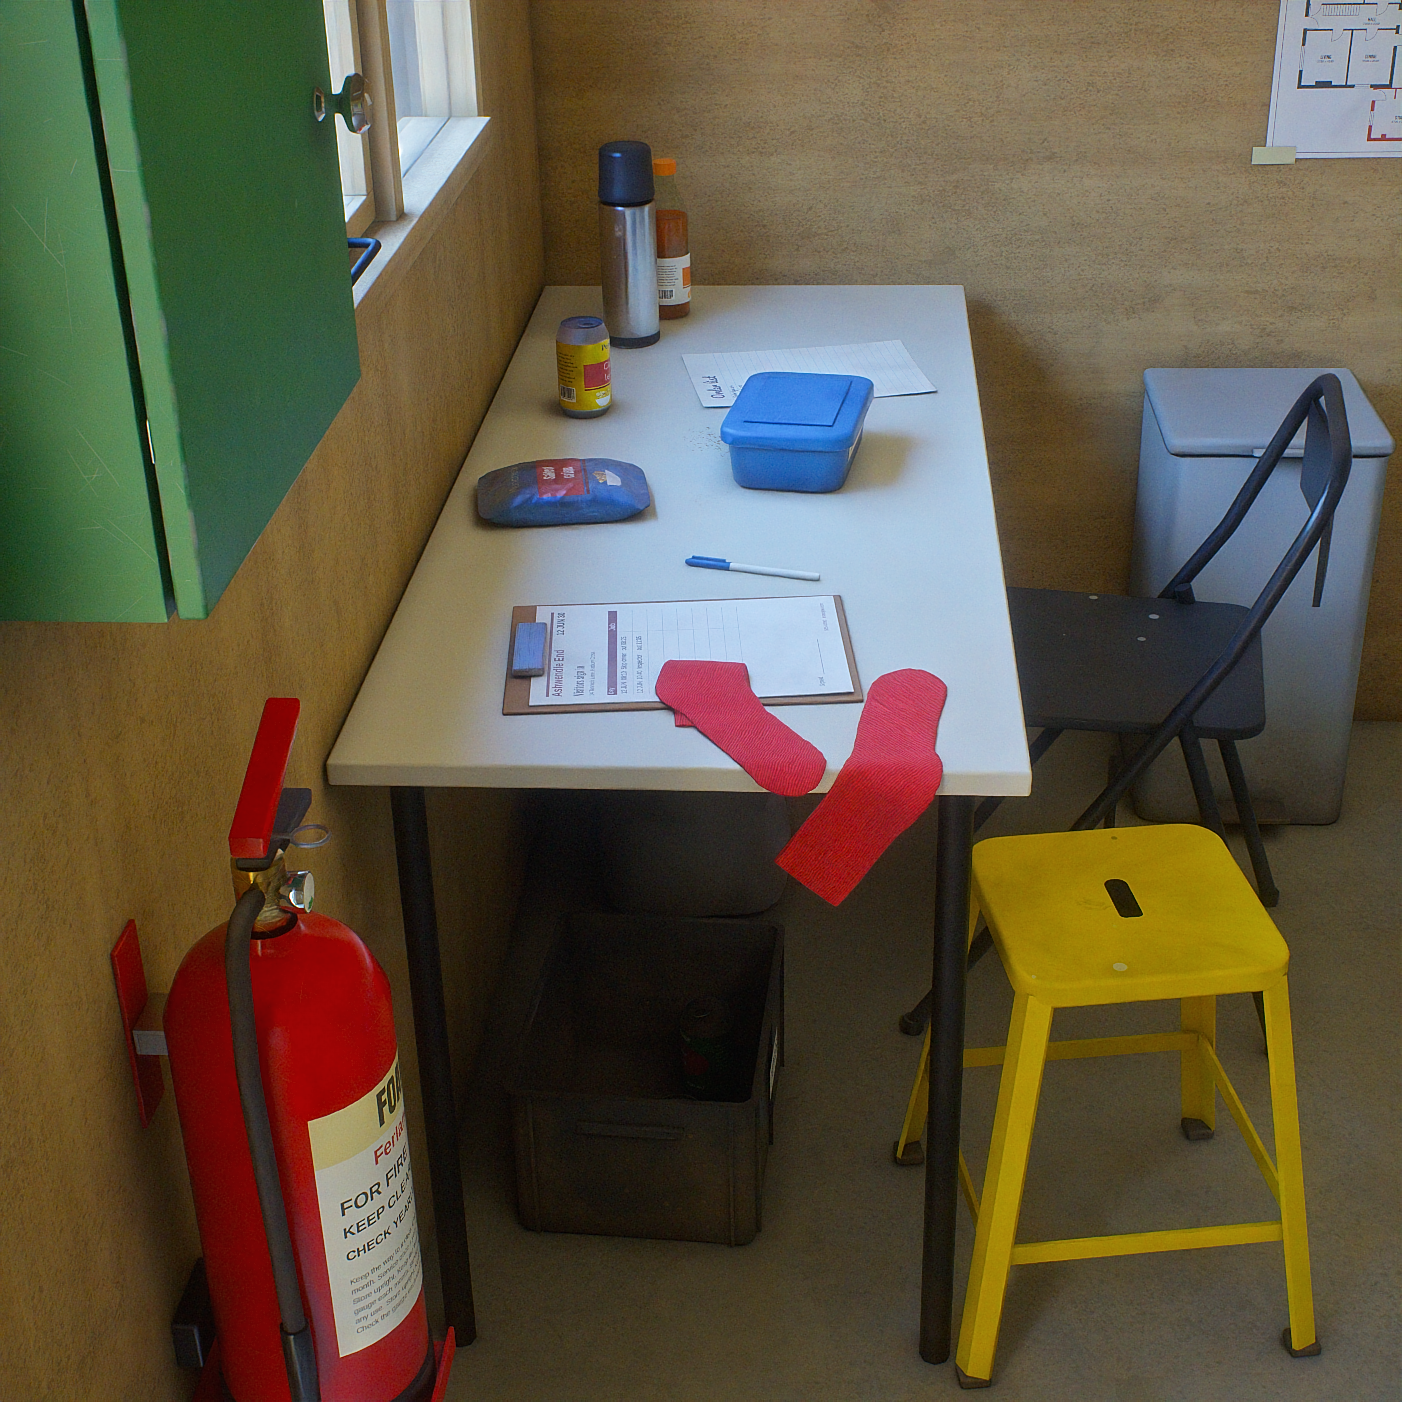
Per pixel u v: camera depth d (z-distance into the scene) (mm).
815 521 2296
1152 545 2999
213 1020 1299
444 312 2378
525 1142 2315
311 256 1216
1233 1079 2587
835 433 2324
